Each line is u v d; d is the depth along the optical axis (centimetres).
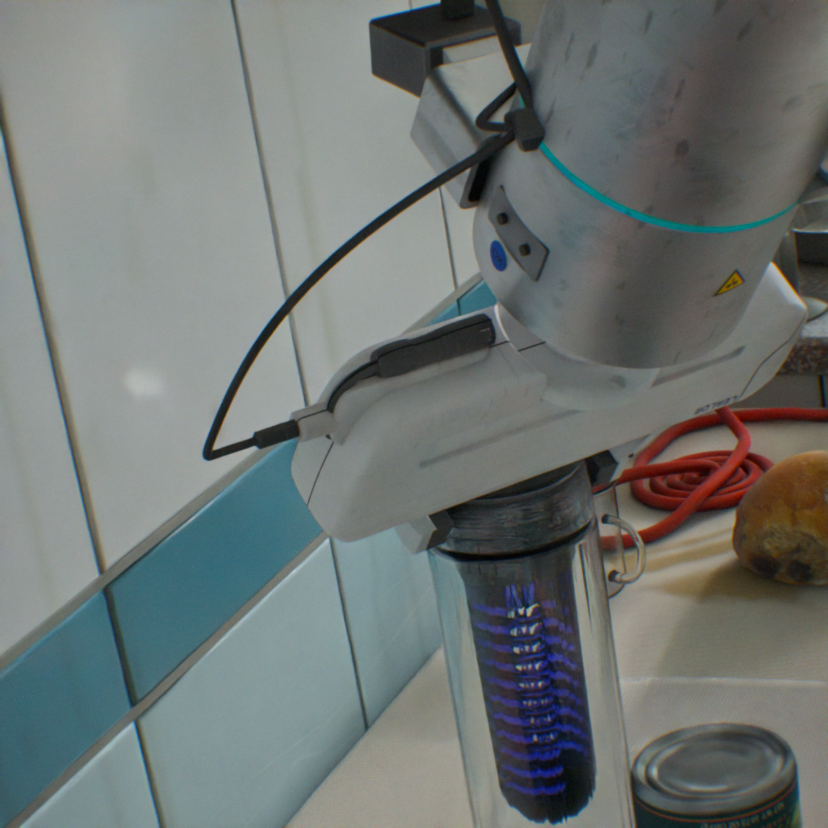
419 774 103.1
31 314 82.9
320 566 105.9
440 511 78.1
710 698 105.6
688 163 58.5
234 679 97.7
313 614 105.1
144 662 90.4
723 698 105.3
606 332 64.9
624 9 55.9
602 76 57.9
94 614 86.9
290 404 103.0
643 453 139.0
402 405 67.9
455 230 121.8
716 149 58.0
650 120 57.8
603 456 81.3
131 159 89.8
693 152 58.2
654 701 106.3
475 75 66.8
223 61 97.1
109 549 88.0
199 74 95.1
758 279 65.6
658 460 139.7
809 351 147.1
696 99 56.6
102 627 87.4
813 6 53.6
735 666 108.8
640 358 65.9
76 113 85.9
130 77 89.7
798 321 75.1
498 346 70.1
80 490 86.4
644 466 133.0
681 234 61.0
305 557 104.7
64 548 84.9
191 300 94.4
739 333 72.8
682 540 126.0
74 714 85.4
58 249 84.7
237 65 98.3
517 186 63.7
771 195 60.4
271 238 101.3
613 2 56.1
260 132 100.3
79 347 86.0
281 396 102.1
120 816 88.5
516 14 126.9
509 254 65.3
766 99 56.4
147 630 90.7
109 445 88.1
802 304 74.8
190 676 94.1
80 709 85.8
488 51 72.6
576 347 65.8
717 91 56.2
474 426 70.1
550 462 75.6
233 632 97.7
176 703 92.9
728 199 59.8
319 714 105.6
